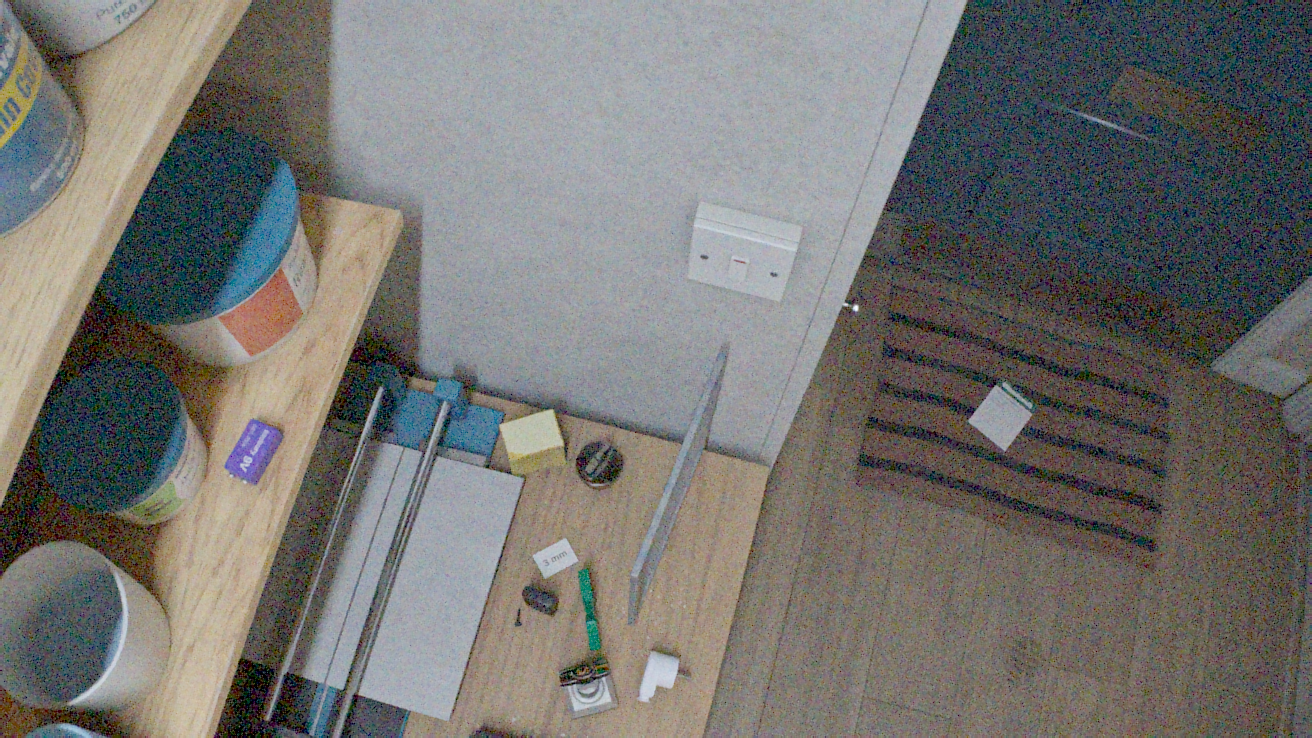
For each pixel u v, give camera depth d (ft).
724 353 3.384
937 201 6.484
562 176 2.641
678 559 3.887
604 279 3.124
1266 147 4.866
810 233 2.583
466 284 3.401
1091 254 6.454
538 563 3.873
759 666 6.569
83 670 2.246
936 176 6.241
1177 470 6.936
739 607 6.675
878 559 6.761
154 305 2.202
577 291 3.246
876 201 2.369
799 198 2.451
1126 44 4.622
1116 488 6.877
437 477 3.877
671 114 2.274
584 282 3.176
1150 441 6.968
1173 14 4.289
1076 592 6.691
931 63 1.873
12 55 1.211
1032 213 6.268
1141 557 6.729
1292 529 6.810
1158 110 4.955
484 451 3.952
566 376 3.933
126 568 2.427
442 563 3.785
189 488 2.415
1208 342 6.895
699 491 3.960
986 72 5.214
